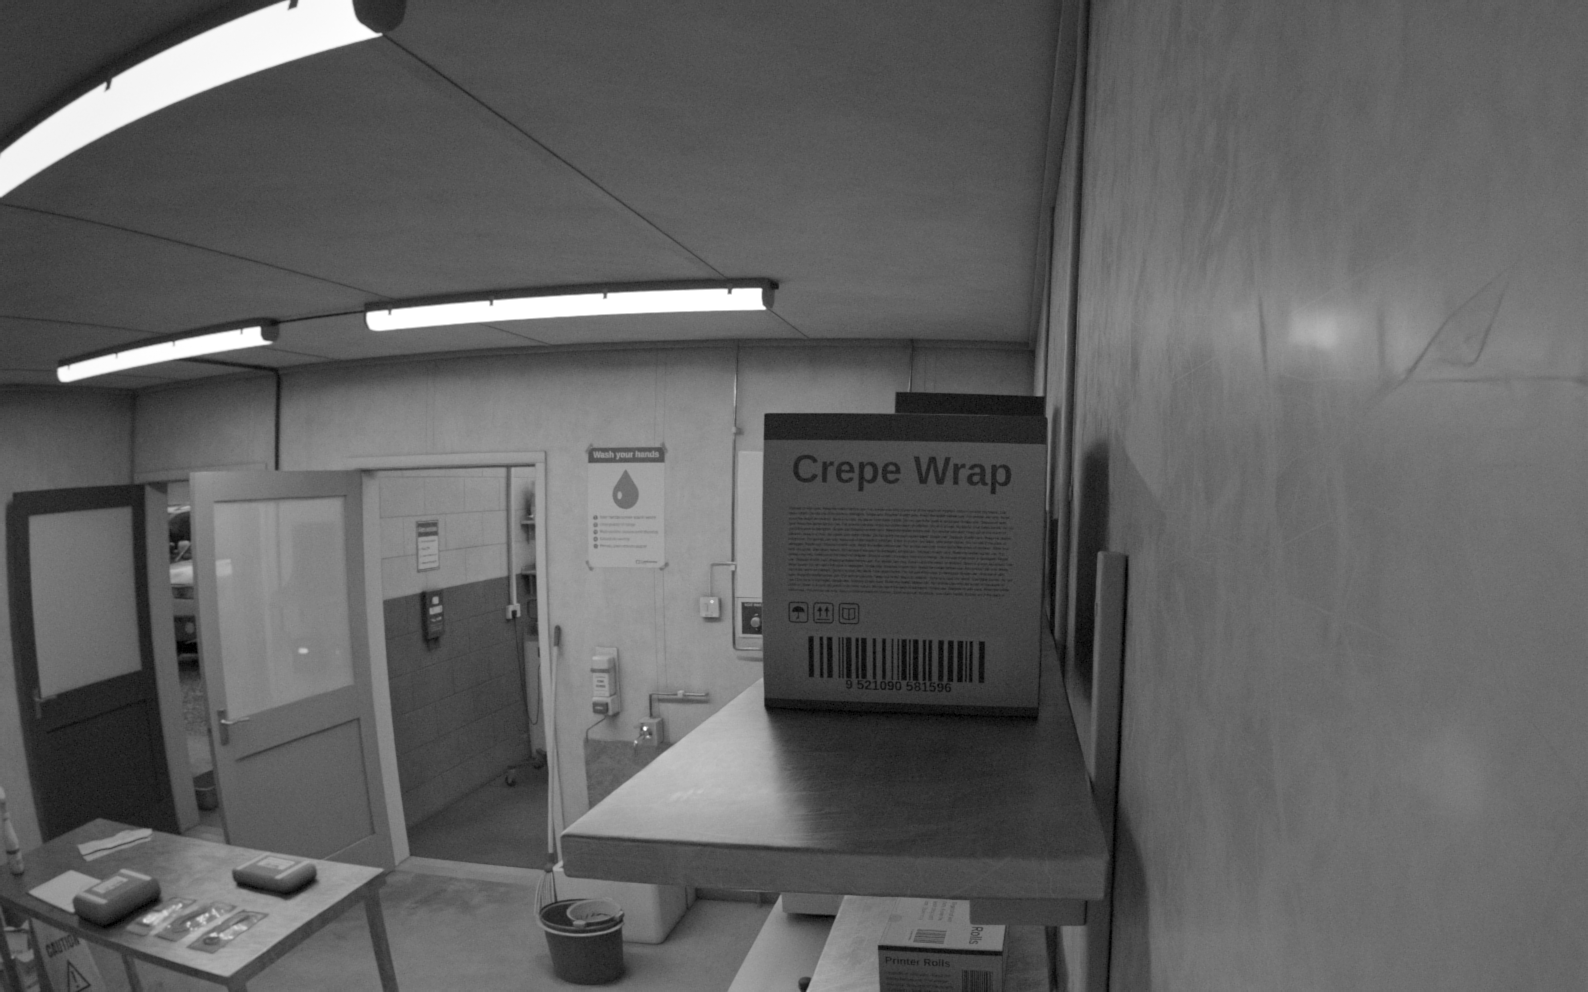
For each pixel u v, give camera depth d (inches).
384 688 160.25
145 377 126.09
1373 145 5.72
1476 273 4.41
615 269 96.73
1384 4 5.33
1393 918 5.35
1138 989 15.85
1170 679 13.62
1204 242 11.54
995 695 24.80
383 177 57.72
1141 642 16.79
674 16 41.04
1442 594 4.89
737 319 132.04
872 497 23.88
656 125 56.02
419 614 185.73
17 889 57.23
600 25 40.81
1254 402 9.03
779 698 24.53
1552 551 3.79
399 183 59.74
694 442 153.49
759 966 76.99
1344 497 6.47
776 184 70.78
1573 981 3.43
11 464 101.73
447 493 195.27
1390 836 5.48
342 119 45.59
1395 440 5.55
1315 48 6.81
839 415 23.52
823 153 64.01
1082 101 36.03
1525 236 3.91
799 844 15.17
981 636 24.55
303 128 45.21
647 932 145.62
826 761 20.01
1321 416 6.98
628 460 152.79
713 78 49.41
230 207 55.59
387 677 161.33
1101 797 19.68
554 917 134.90
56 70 23.13
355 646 148.81
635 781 17.71
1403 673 5.40
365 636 151.65
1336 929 6.31
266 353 125.26
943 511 24.03
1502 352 4.19
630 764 160.51
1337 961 6.25
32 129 25.78
